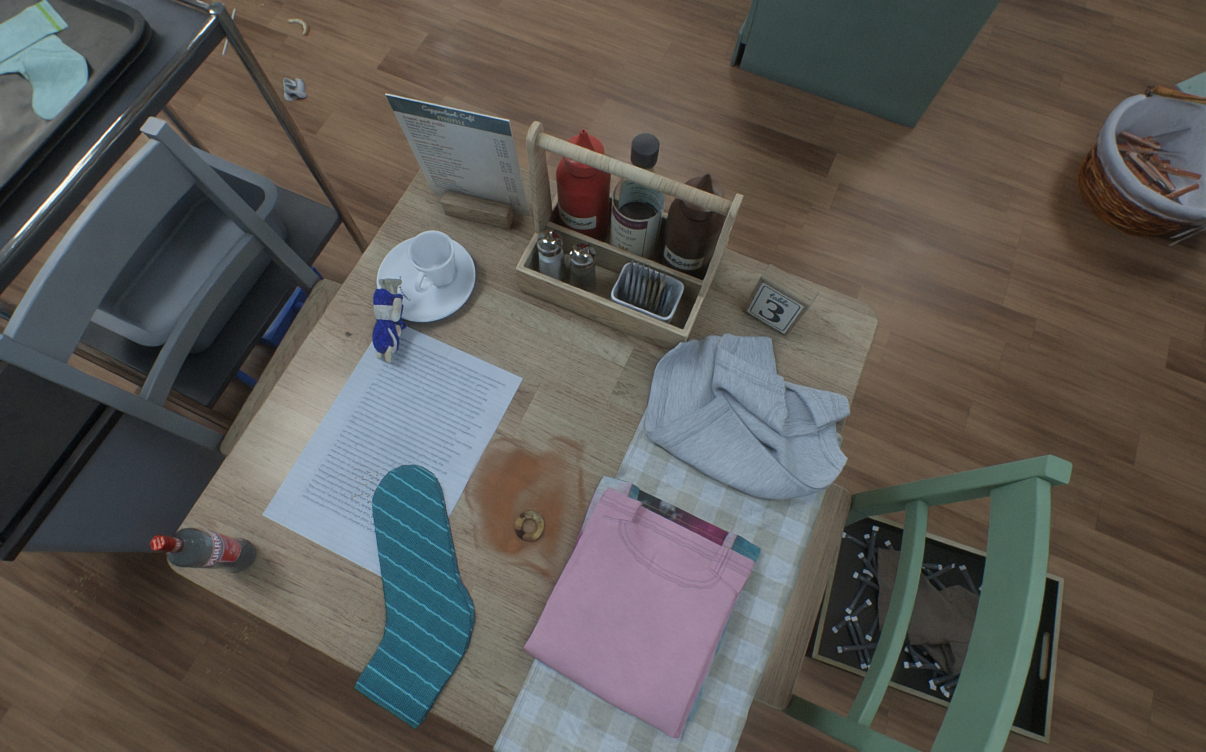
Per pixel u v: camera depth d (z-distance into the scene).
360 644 0.717
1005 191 1.801
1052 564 1.456
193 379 1.304
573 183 0.749
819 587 1.015
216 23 0.964
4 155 0.862
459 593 0.728
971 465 1.536
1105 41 1.988
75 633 1.421
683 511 0.762
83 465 1.114
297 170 1.843
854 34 1.703
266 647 1.408
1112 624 1.412
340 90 1.942
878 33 1.672
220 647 1.409
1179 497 1.506
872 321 0.849
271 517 0.766
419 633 0.714
